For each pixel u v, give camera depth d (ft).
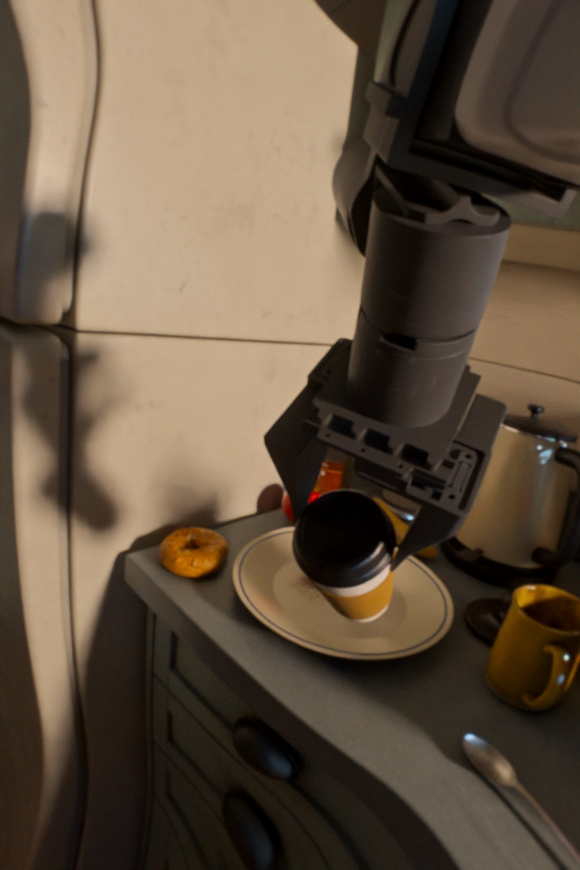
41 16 1.242
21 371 1.502
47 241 1.433
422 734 1.201
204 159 1.719
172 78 1.514
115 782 2.341
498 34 0.344
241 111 1.752
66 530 1.814
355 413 0.807
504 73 0.336
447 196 0.559
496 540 2.040
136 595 2.097
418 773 1.067
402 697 1.348
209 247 1.850
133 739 2.344
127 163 1.526
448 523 0.758
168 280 1.770
